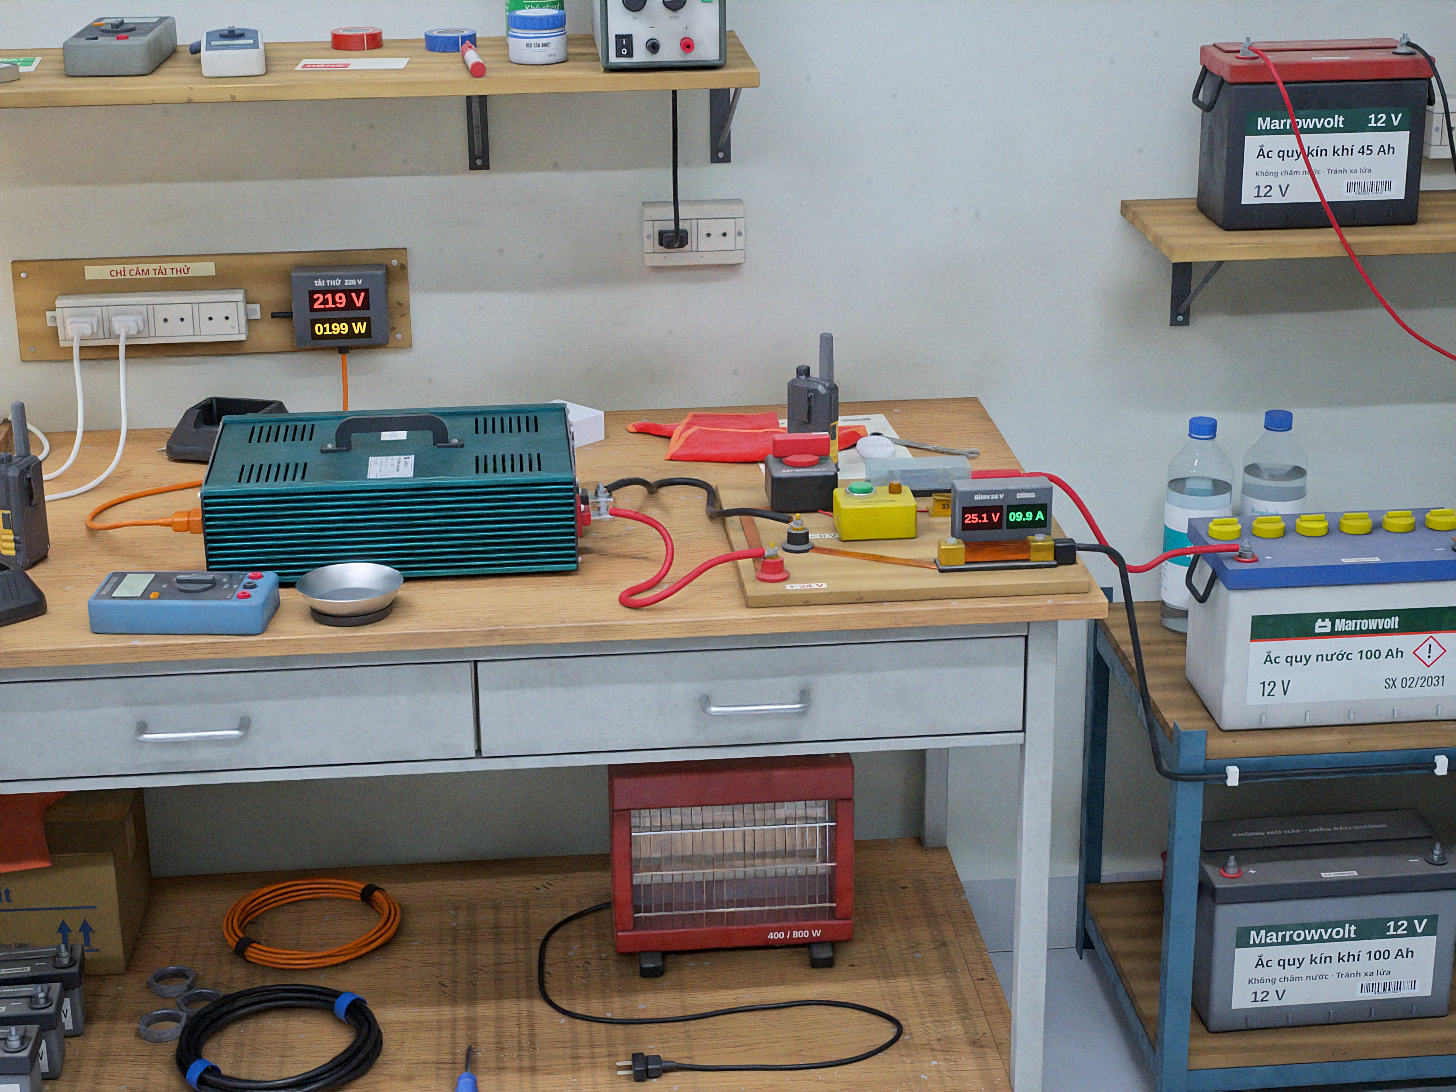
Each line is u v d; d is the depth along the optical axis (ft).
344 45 9.433
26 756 8.312
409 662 8.317
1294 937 9.967
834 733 8.549
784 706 8.377
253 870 10.915
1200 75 9.812
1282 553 9.477
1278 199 9.689
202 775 8.398
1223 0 10.027
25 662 8.056
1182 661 10.215
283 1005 9.613
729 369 10.354
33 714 8.265
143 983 9.888
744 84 8.946
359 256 10.011
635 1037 9.475
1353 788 11.269
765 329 10.310
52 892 9.818
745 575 8.435
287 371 10.188
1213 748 9.479
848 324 10.335
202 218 9.950
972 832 11.170
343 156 9.918
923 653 8.480
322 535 8.481
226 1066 9.319
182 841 10.839
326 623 8.190
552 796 10.926
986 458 9.712
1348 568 9.371
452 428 9.000
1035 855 8.768
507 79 8.864
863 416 10.226
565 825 10.978
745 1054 9.355
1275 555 9.458
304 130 9.871
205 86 8.780
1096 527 9.276
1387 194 9.722
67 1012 9.473
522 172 10.004
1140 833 11.248
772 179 10.104
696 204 10.023
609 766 9.777
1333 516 9.851
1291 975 10.024
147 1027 9.578
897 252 10.252
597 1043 9.438
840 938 9.983
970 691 8.543
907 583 8.349
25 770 8.328
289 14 9.717
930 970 9.913
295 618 8.255
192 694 8.292
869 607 8.289
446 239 10.066
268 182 9.926
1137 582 10.838
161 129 9.819
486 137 9.931
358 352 10.188
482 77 8.870
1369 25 10.115
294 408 10.242
